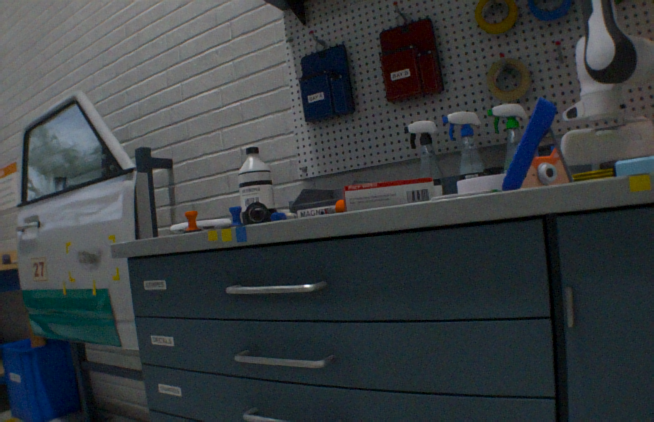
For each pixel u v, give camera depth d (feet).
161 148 6.602
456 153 4.428
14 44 9.268
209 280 2.843
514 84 4.054
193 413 3.000
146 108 6.763
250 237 2.601
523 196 1.851
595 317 1.745
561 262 1.811
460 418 2.063
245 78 5.733
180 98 6.361
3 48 9.590
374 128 4.805
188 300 2.953
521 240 1.902
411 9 4.521
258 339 2.662
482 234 1.988
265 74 5.568
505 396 1.973
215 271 2.813
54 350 7.666
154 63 6.647
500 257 1.952
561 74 3.831
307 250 2.459
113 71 7.207
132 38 6.928
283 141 5.468
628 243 1.671
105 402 7.790
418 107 4.547
